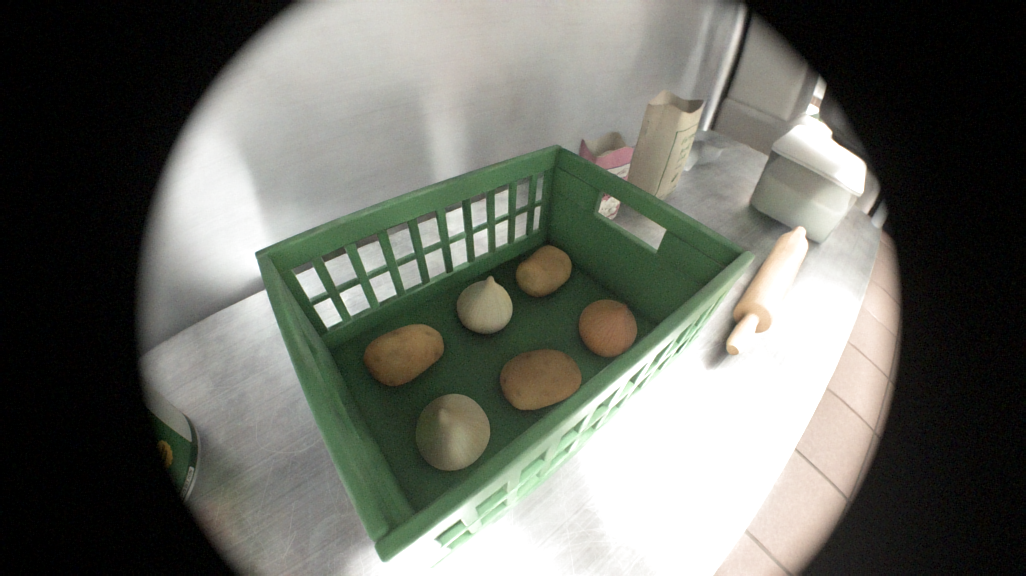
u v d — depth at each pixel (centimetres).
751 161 88.5
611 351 39.8
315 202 48.8
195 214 38.2
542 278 46.1
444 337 43.9
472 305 40.4
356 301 48.3
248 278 48.6
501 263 53.7
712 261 35.2
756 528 47.0
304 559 27.4
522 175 44.6
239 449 33.4
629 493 32.9
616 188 40.9
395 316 45.9
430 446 29.9
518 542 29.8
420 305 47.3
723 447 36.1
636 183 66.0
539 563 28.7
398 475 32.6
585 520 31.2
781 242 55.1
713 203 70.8
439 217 40.6
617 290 49.3
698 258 36.4
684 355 44.3
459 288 49.8
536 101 62.9
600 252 48.4
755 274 56.0
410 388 38.9
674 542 29.9
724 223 65.9
